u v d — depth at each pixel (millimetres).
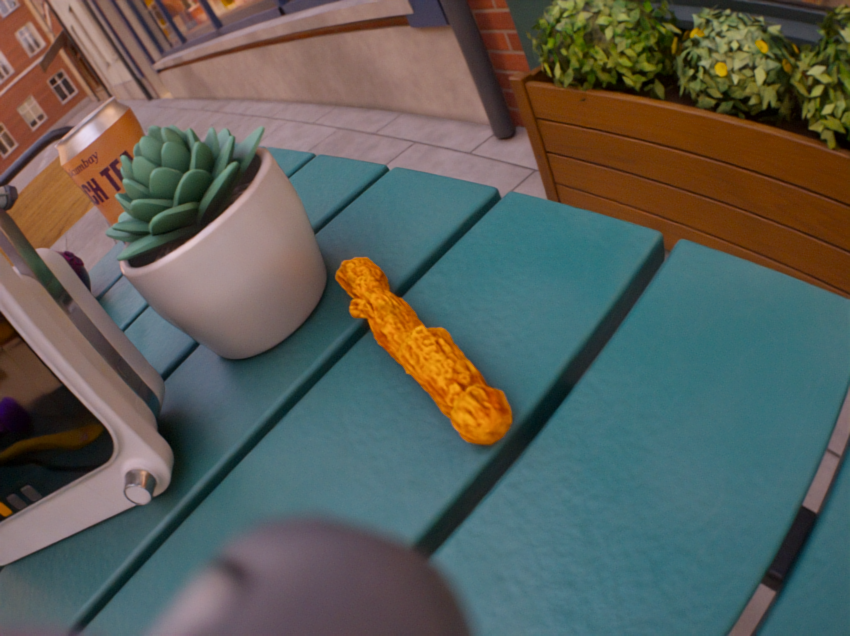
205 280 187
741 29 659
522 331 179
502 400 153
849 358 119
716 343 144
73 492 186
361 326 218
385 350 199
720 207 859
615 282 176
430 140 1896
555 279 189
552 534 130
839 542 92
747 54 634
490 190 241
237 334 211
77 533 202
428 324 199
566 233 202
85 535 199
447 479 154
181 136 191
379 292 200
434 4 1462
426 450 164
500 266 204
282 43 2497
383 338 187
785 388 124
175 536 179
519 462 148
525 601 121
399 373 189
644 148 916
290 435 190
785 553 110
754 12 787
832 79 524
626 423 142
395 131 2074
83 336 176
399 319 186
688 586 105
